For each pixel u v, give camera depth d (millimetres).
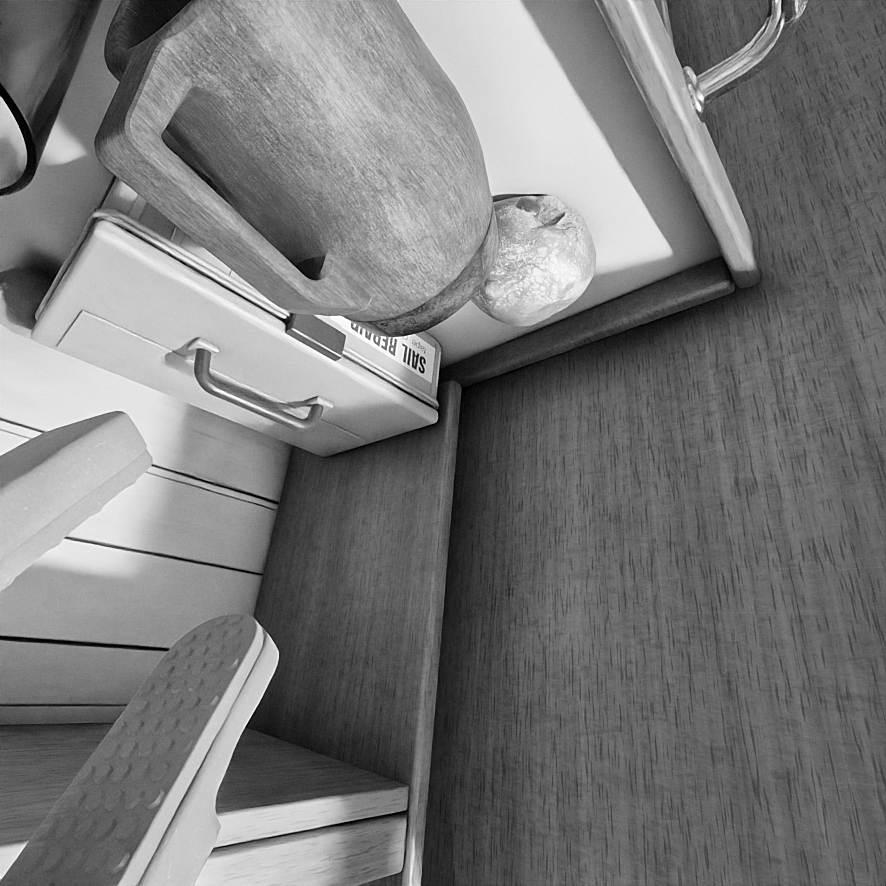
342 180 207
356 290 240
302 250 229
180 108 182
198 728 90
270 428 523
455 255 252
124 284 326
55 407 499
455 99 229
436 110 216
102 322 366
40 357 499
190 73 168
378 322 282
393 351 450
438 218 230
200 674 102
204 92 174
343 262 230
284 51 171
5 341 481
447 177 224
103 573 499
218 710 93
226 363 409
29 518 68
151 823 76
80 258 308
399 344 458
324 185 207
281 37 169
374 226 220
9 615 441
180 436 584
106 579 500
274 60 172
